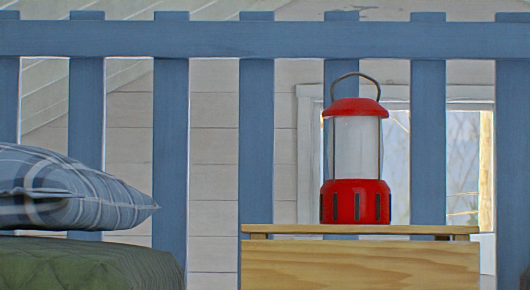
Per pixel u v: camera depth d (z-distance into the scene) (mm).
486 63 8459
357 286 2279
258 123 3733
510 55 3693
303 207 8409
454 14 8477
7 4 5409
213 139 8457
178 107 3738
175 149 3732
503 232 3709
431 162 3721
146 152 8458
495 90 3741
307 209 8408
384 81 8461
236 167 8445
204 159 8451
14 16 3757
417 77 3734
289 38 3703
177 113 3737
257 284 2281
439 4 8481
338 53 3700
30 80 7336
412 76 3734
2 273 1756
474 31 3698
